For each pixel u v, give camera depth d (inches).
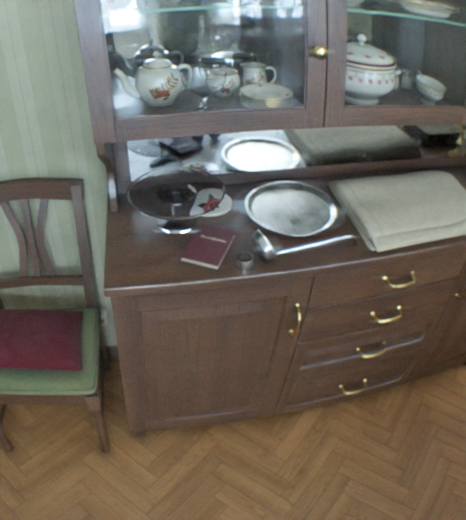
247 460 54.59
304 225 46.27
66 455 60.59
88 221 61.43
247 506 47.92
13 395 52.68
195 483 53.16
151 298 43.93
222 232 46.84
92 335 58.01
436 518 33.94
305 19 33.29
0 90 52.21
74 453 60.78
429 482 39.82
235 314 44.78
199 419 56.32
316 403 54.61
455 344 48.52
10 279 62.85
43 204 58.80
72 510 52.04
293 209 49.19
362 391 53.51
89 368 53.27
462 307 44.15
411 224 40.52
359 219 44.40
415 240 39.44
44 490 55.39
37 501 53.77
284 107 37.89
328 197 49.29
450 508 34.00
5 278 63.17
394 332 46.74
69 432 64.33
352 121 37.67
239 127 39.17
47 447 62.19
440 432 46.22
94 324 59.87
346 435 53.13
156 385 52.06
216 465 55.08
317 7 32.40
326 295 42.95
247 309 44.45
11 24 47.84
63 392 50.87
